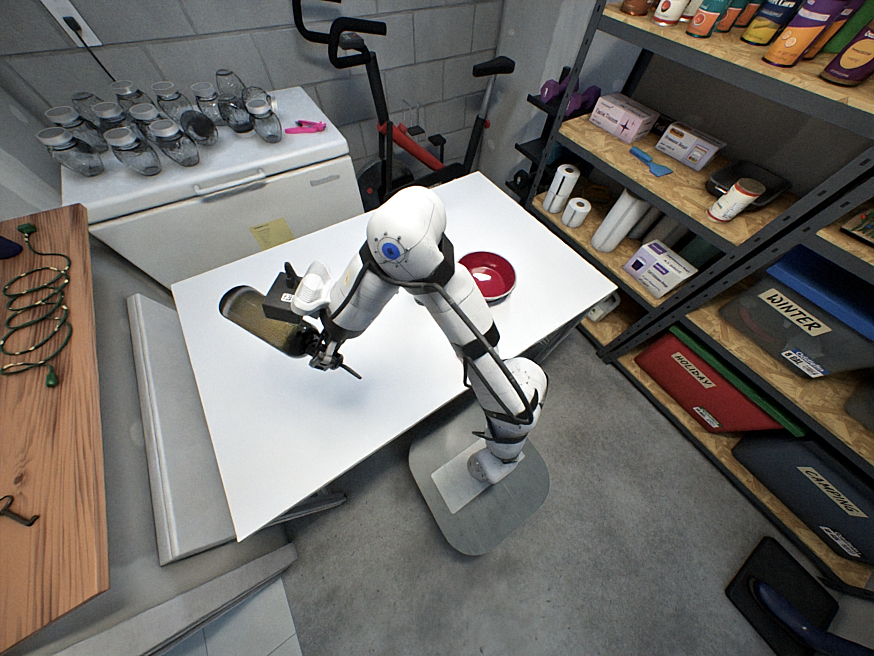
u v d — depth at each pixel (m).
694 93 1.116
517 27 1.582
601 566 1.140
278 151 1.032
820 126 0.914
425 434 1.080
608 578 1.122
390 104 1.657
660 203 1.002
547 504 1.239
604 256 1.325
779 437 1.135
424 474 1.011
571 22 1.354
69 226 0.705
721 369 1.113
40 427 0.475
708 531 1.216
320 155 1.087
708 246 1.140
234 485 0.616
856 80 0.626
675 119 1.198
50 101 1.037
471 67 1.752
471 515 0.956
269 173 1.040
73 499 0.428
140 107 0.917
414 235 0.245
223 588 0.733
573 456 1.342
